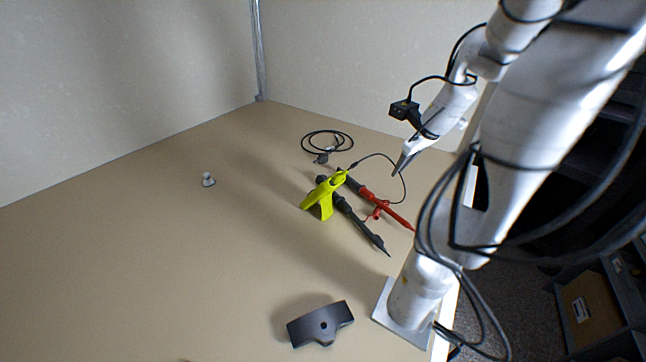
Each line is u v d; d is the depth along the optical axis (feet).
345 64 4.033
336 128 4.365
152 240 2.316
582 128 0.775
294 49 4.377
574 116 0.735
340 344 1.706
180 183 2.989
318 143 3.914
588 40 0.652
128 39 2.978
